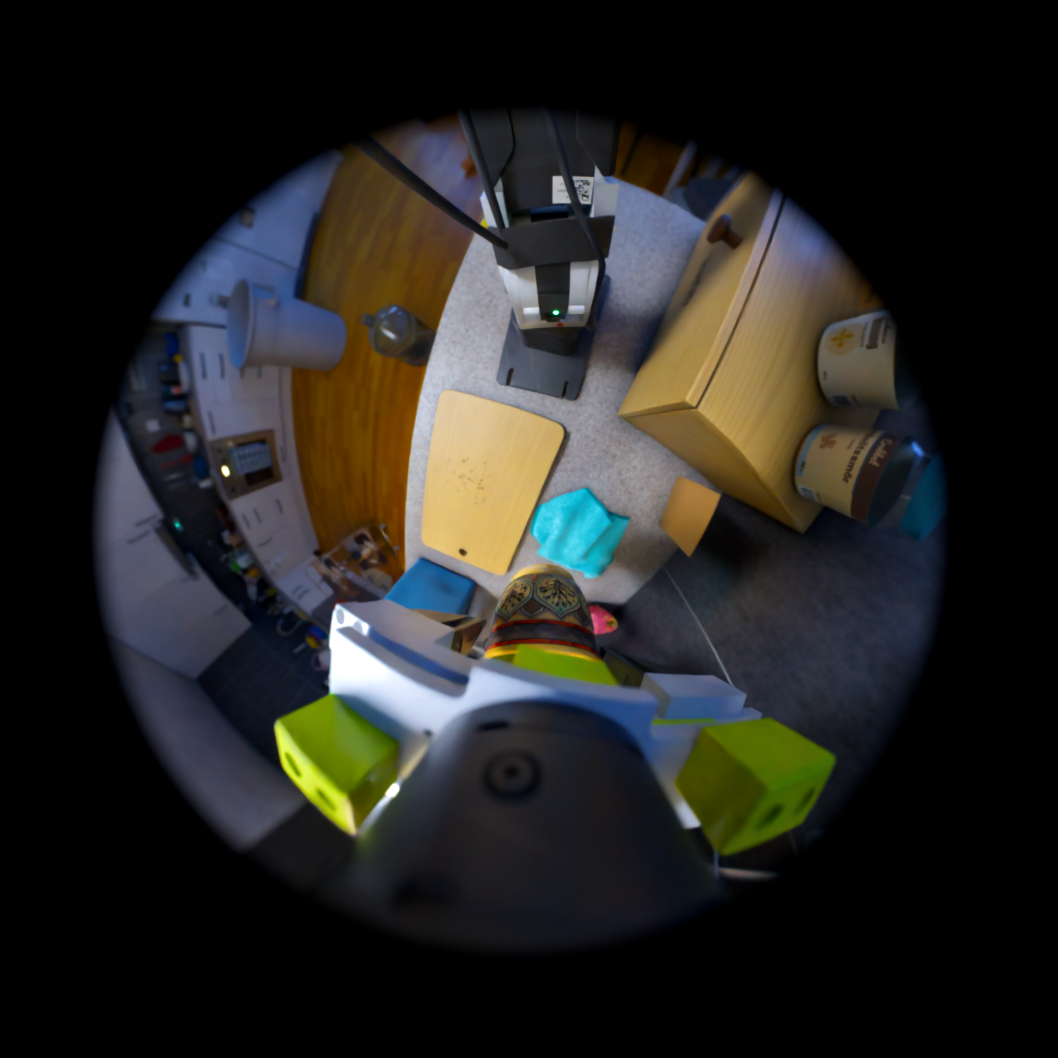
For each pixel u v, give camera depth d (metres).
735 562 0.205
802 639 0.084
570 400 0.244
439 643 0.064
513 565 0.431
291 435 1.229
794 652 0.087
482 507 0.348
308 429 1.211
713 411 0.092
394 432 1.165
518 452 0.287
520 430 0.269
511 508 0.339
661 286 0.128
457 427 0.279
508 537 0.372
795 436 0.074
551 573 0.155
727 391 0.081
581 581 0.424
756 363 0.062
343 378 0.959
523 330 0.161
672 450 0.240
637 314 0.161
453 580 0.454
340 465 1.374
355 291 0.597
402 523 1.588
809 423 0.063
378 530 1.697
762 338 0.051
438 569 0.459
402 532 1.645
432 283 0.617
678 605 0.285
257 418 0.794
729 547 0.223
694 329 0.087
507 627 0.118
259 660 1.039
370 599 2.028
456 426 0.278
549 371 0.224
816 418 0.058
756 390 0.072
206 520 0.713
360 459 1.315
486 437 0.282
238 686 0.698
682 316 0.106
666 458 0.262
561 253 0.054
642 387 0.173
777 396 0.067
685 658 0.222
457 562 0.457
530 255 0.056
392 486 1.405
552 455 0.281
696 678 0.055
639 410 0.170
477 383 0.254
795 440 0.075
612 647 0.403
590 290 0.079
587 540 0.340
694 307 0.086
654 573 0.385
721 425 0.095
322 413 1.120
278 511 1.341
